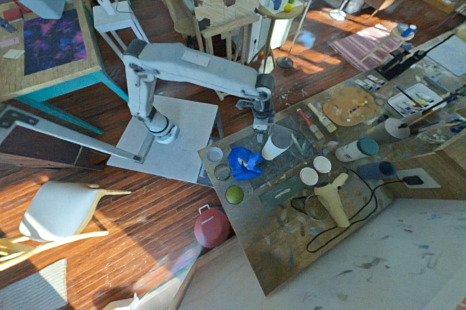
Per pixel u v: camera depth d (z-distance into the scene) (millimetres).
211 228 948
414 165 481
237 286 627
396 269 359
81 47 1107
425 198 496
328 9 2655
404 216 504
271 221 544
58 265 1199
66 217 937
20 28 1186
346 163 631
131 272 1195
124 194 1422
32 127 302
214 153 637
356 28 2452
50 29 1183
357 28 2452
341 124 699
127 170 1510
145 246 1264
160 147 772
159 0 2707
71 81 1089
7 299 1120
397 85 801
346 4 2723
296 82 1988
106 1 1236
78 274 1187
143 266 1211
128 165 734
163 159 747
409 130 553
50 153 1070
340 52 2217
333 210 510
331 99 755
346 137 679
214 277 810
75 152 1240
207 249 1260
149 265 1214
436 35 2404
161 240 1282
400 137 541
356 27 2462
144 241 1277
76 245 1261
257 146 656
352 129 695
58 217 928
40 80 982
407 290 309
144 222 1333
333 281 416
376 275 370
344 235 529
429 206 488
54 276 1174
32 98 1064
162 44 301
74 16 1252
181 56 286
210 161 609
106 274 1189
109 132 1673
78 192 1004
